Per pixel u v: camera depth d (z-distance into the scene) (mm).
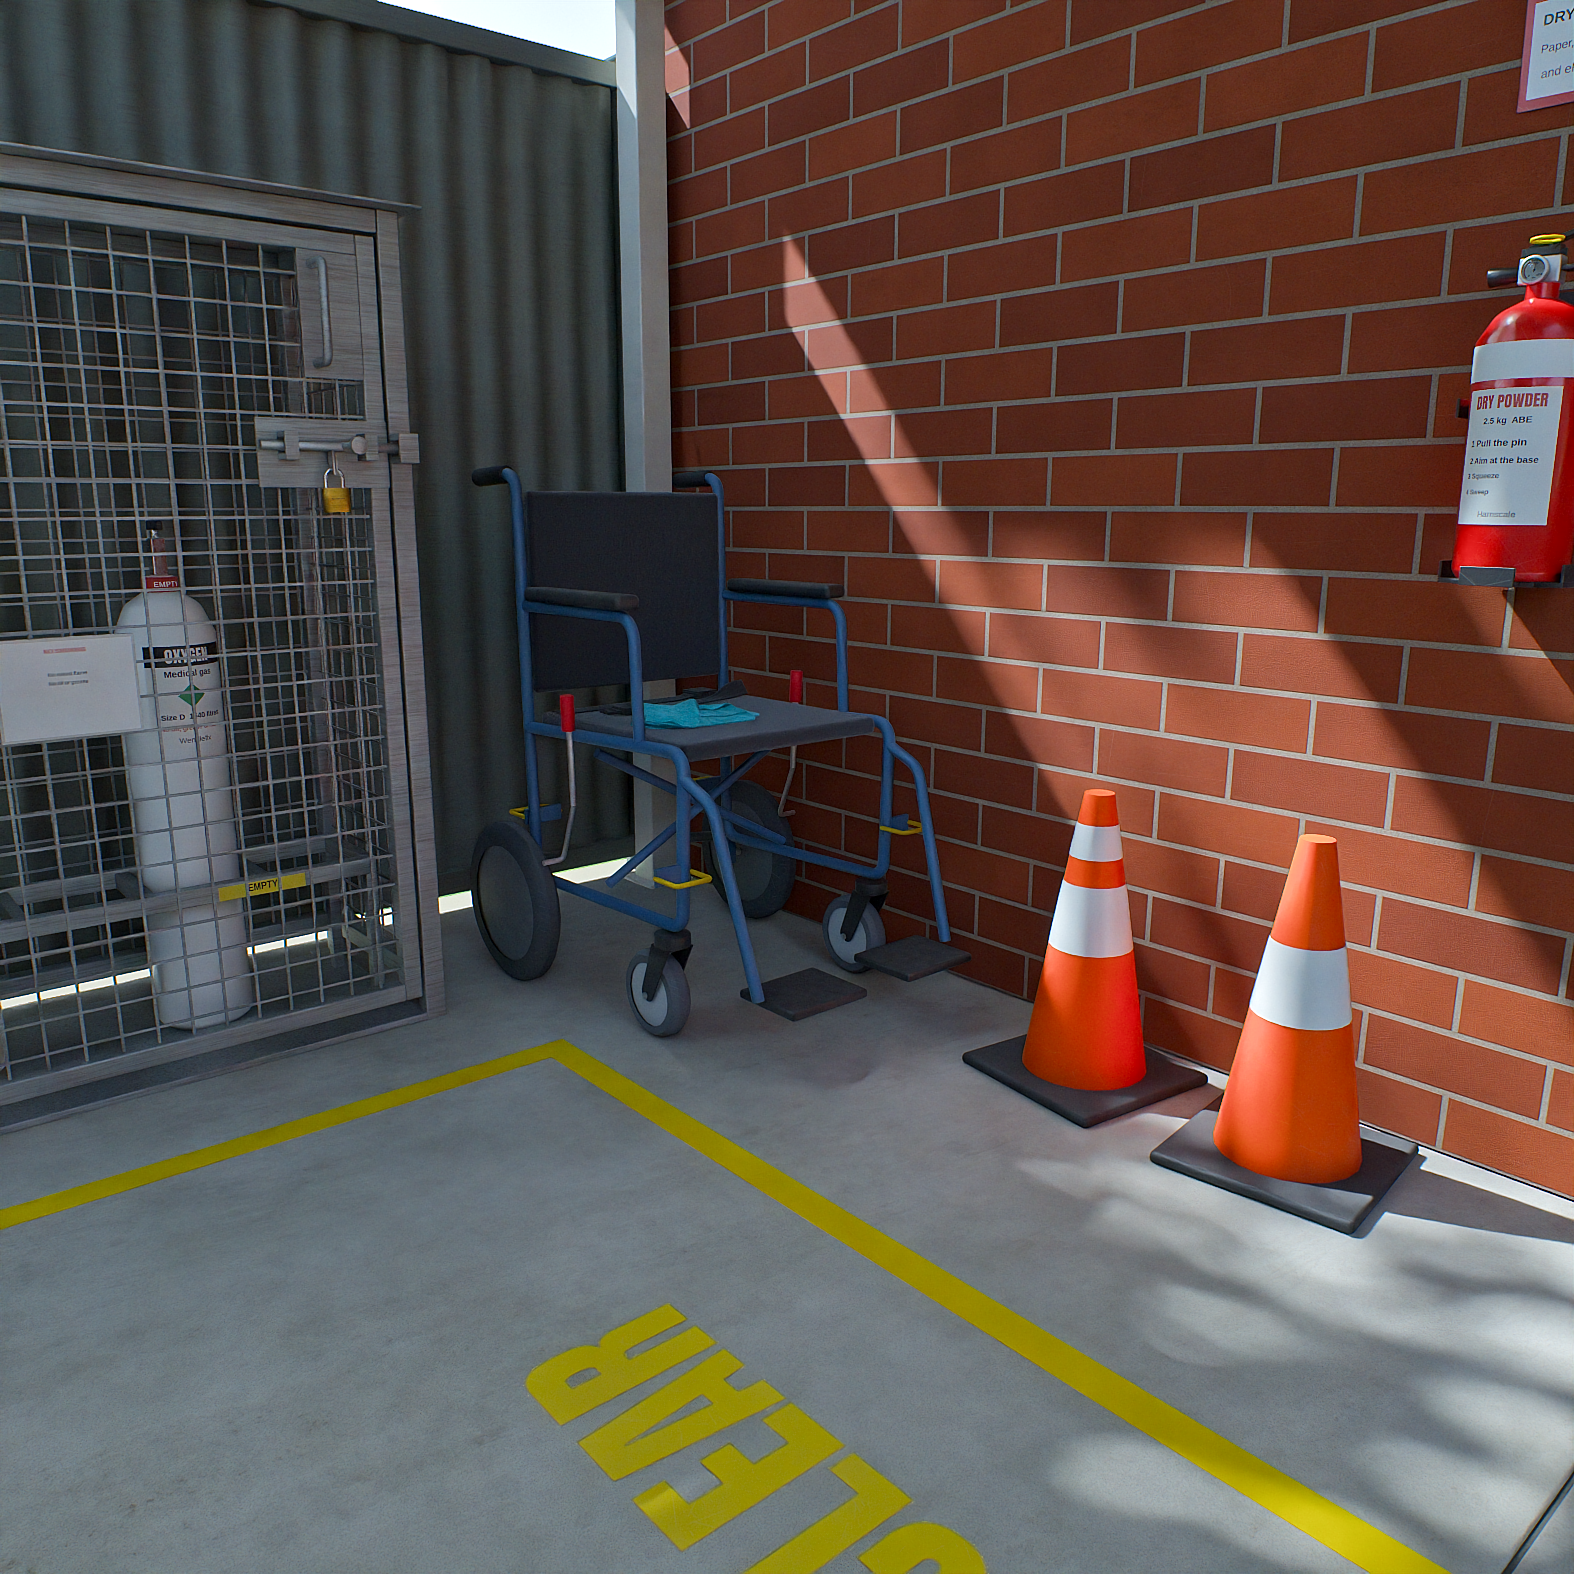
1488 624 1547
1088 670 2018
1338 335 1636
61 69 1986
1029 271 1991
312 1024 2001
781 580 2375
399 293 1888
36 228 1918
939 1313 1350
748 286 2509
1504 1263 1434
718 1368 1261
